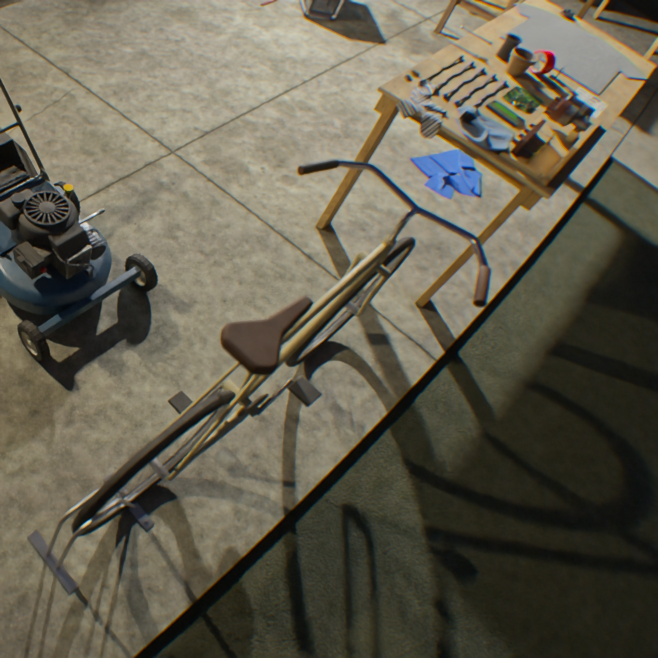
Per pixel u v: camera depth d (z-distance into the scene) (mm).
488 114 1977
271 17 3895
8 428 2104
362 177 2916
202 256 2587
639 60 2335
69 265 2153
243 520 1906
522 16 2485
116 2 3974
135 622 1724
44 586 1788
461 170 2941
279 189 2851
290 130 3134
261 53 3604
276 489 1967
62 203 2210
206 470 2010
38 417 2130
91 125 3135
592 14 4307
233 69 3484
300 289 2481
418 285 2498
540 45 2315
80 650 1679
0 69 3456
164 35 3711
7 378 2225
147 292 2468
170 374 2236
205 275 2524
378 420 2115
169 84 3375
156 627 1715
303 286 2490
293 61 3558
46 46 3614
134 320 2383
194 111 3221
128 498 1809
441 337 2334
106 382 2215
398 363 2261
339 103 3299
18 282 2257
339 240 2652
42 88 3339
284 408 2149
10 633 1707
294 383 1747
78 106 3236
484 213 2778
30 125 3132
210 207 2770
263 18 3882
